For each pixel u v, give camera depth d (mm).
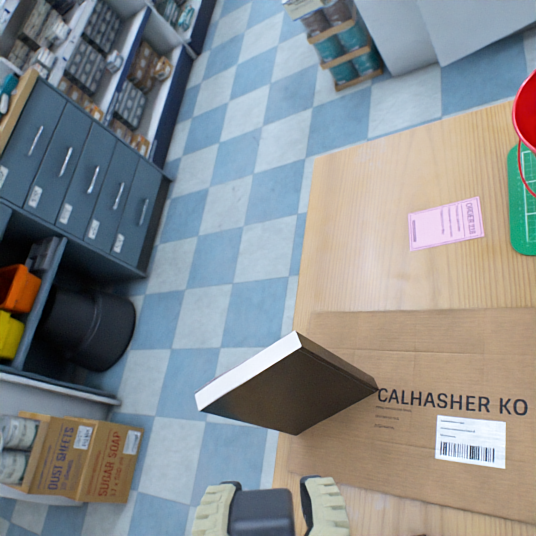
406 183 703
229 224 2145
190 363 1920
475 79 1653
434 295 604
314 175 828
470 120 681
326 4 1725
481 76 1643
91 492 1688
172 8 3102
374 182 740
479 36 1530
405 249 657
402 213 685
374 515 537
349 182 772
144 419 1945
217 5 3209
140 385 2049
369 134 1851
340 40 1847
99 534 1828
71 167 2062
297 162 2039
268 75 2459
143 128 2774
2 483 1609
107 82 2556
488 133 654
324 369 493
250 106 2441
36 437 1546
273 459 1511
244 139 2351
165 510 1685
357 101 1971
